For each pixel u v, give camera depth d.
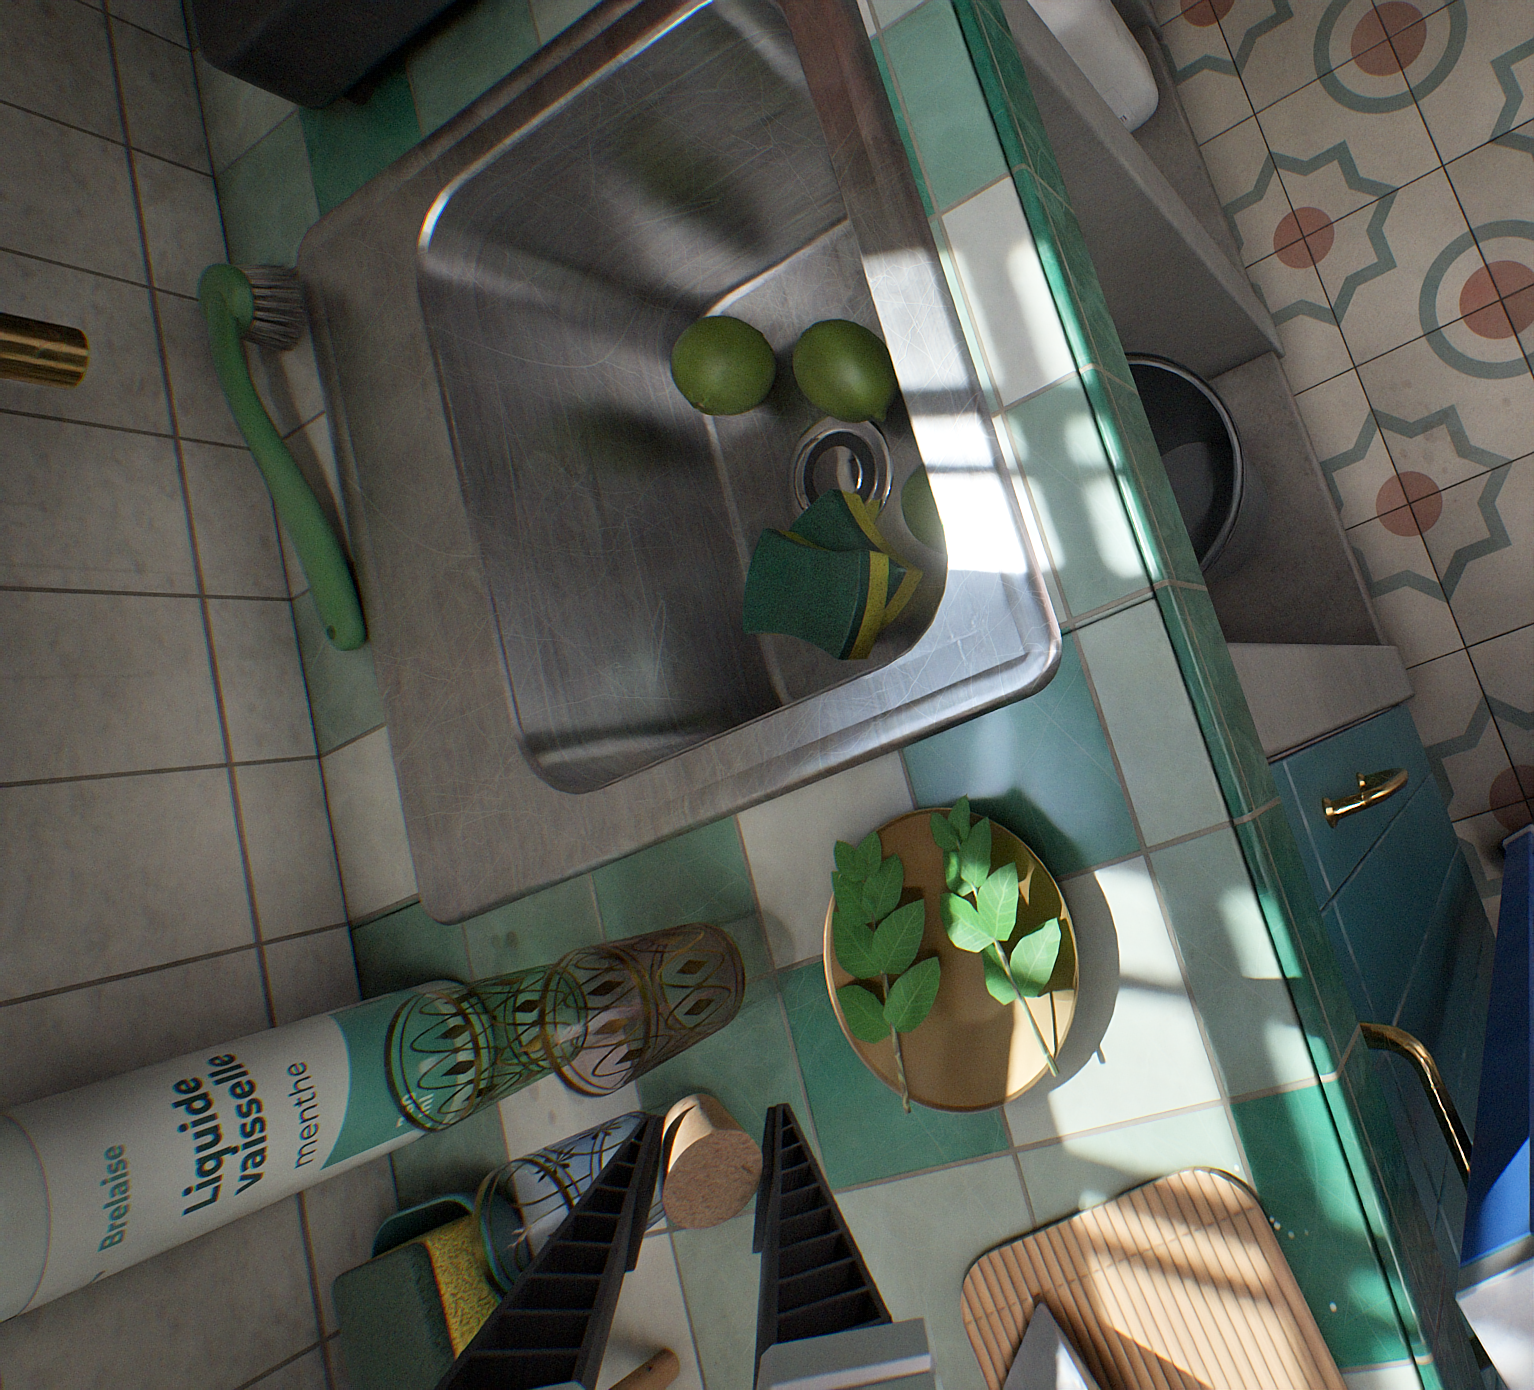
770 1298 0.174
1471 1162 0.401
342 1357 0.465
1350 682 0.808
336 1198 0.485
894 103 0.435
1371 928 0.599
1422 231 1.211
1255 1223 0.349
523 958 0.486
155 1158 0.367
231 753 0.512
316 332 0.563
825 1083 0.420
